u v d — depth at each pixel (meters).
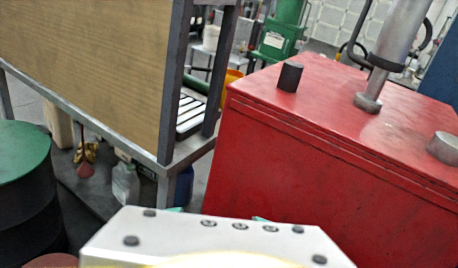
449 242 0.562
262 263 0.058
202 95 1.491
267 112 0.689
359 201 0.642
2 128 1.169
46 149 1.127
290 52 2.853
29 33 1.121
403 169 0.565
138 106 0.900
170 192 1.058
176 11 0.697
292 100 0.721
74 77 1.044
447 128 0.817
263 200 0.792
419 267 0.617
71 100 1.113
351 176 0.632
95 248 0.088
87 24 0.898
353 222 0.669
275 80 0.830
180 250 0.097
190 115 1.197
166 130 0.867
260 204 0.803
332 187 0.667
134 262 0.087
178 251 0.096
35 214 1.109
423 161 0.584
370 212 0.637
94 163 1.776
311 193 0.704
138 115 0.916
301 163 0.689
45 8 0.997
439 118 0.888
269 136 0.710
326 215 0.703
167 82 0.796
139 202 1.587
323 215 0.707
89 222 1.692
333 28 9.348
